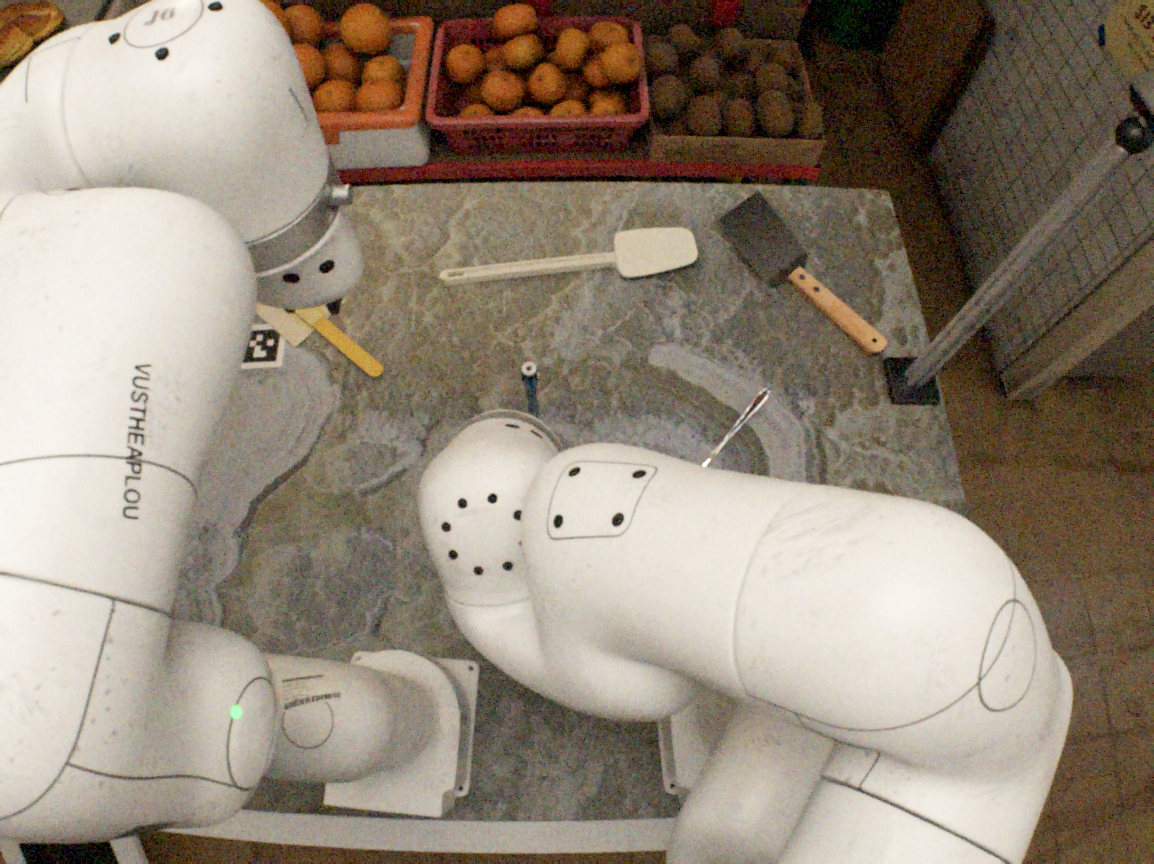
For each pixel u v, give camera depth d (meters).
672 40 1.059
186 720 0.207
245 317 0.221
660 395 0.796
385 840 0.612
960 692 0.170
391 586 0.705
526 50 1.005
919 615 0.170
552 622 0.281
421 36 1.025
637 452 0.285
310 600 0.697
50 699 0.145
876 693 0.173
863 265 0.875
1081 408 1.798
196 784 0.209
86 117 0.218
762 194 0.917
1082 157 1.428
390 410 0.782
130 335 0.180
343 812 0.618
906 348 0.828
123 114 0.214
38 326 0.168
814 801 0.239
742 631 0.202
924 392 0.791
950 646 0.168
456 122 0.964
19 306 0.170
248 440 0.764
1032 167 1.618
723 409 0.790
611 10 1.075
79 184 0.238
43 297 0.171
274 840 0.607
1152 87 0.395
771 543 0.204
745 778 0.391
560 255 0.870
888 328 0.838
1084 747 1.447
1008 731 0.184
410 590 0.704
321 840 0.609
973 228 1.916
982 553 0.181
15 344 0.166
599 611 0.255
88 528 0.162
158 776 0.183
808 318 0.841
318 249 0.306
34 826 0.144
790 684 0.192
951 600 0.170
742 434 0.779
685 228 0.891
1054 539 1.649
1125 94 1.265
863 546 0.186
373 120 0.952
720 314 0.840
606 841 0.617
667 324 0.833
